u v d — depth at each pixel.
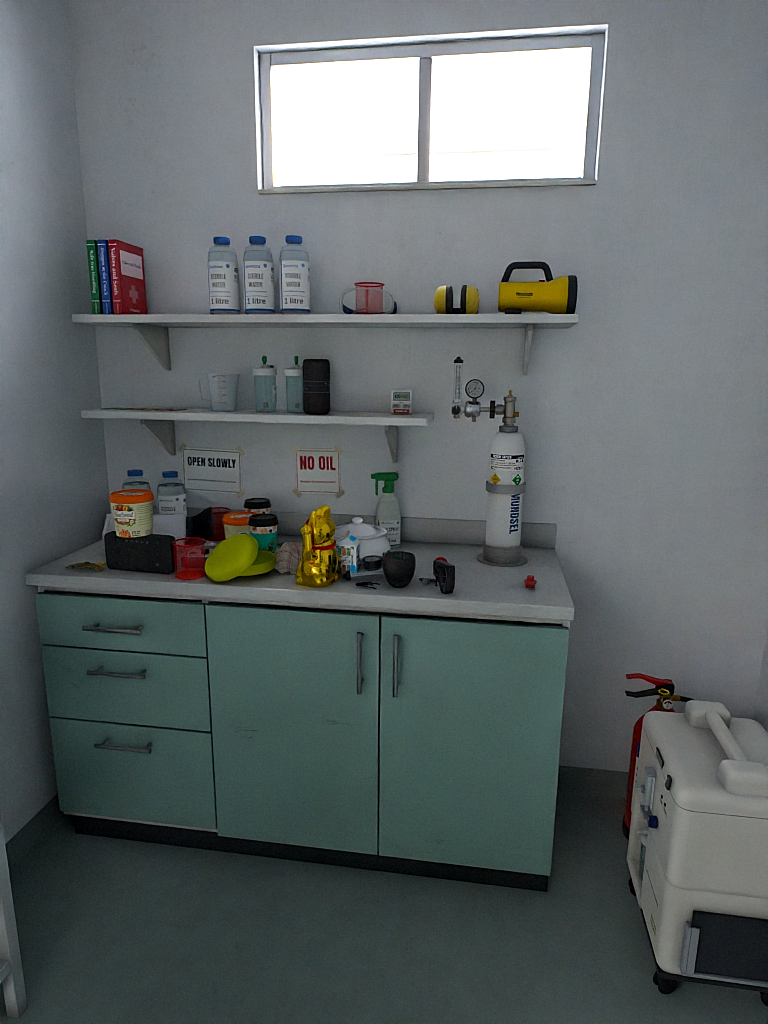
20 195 1.813
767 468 1.956
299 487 2.189
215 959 1.627
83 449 2.144
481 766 1.727
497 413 1.863
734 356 1.903
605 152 1.839
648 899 1.613
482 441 2.066
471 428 2.062
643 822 1.806
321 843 1.855
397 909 1.783
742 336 1.889
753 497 1.980
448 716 1.710
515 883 1.857
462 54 1.880
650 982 1.579
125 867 1.921
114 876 1.887
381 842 1.825
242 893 1.831
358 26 1.864
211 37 1.929
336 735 1.772
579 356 1.968
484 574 1.821
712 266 1.861
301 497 2.197
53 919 1.739
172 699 1.826
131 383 2.200
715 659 2.105
